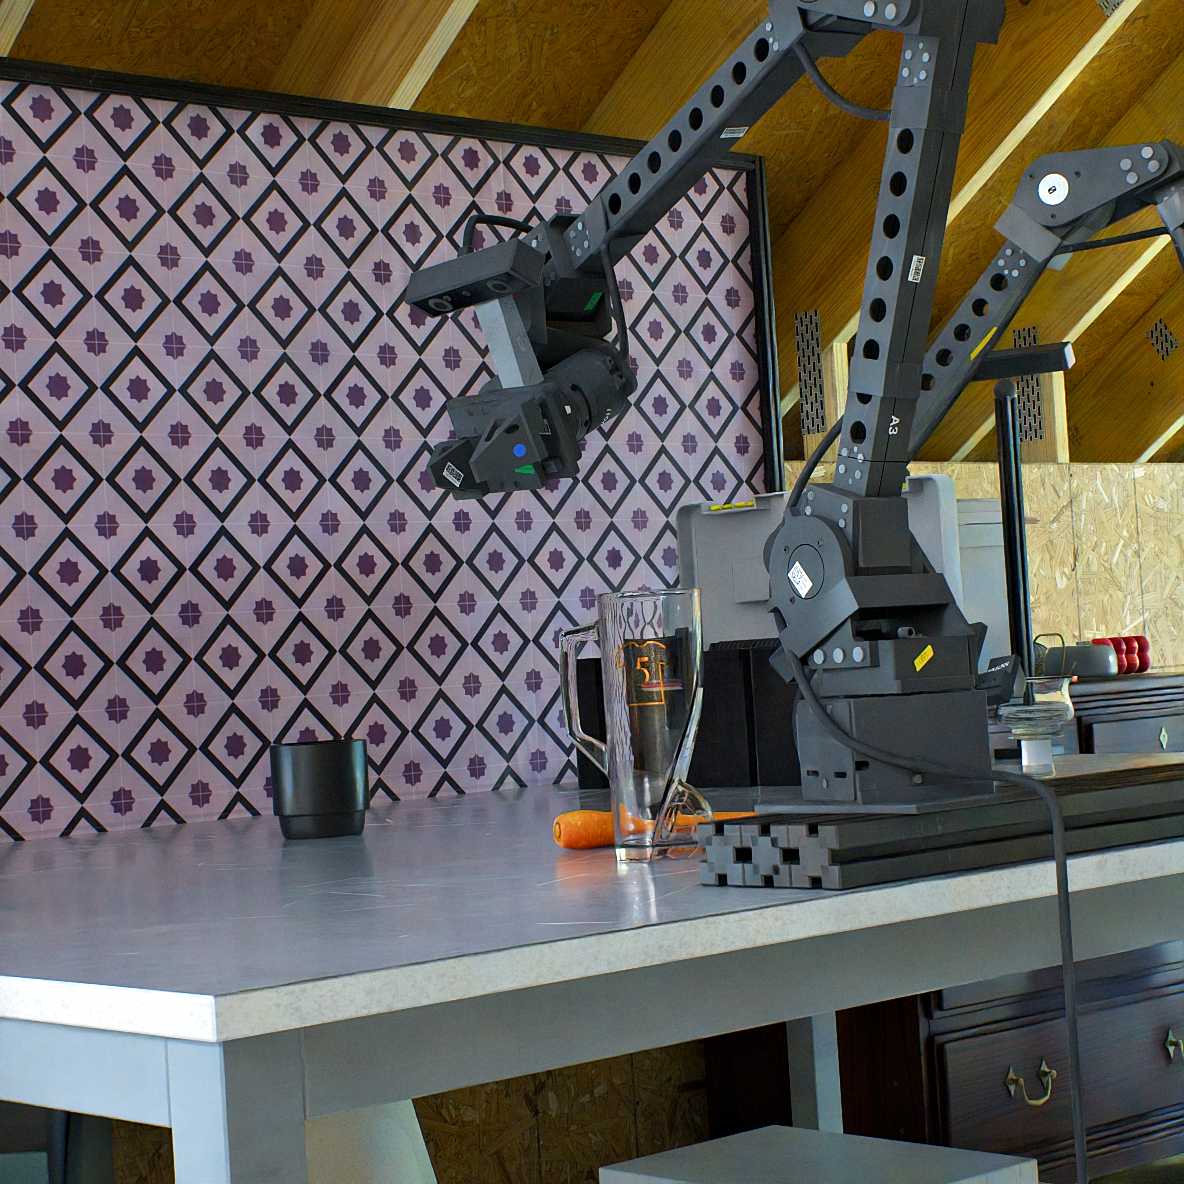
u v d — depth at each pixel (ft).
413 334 9.772
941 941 5.165
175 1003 4.012
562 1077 13.059
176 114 9.099
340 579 9.463
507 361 6.159
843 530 5.395
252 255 9.285
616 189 6.083
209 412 9.115
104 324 8.843
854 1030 12.349
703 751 9.119
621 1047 4.554
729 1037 13.011
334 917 5.086
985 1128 12.187
